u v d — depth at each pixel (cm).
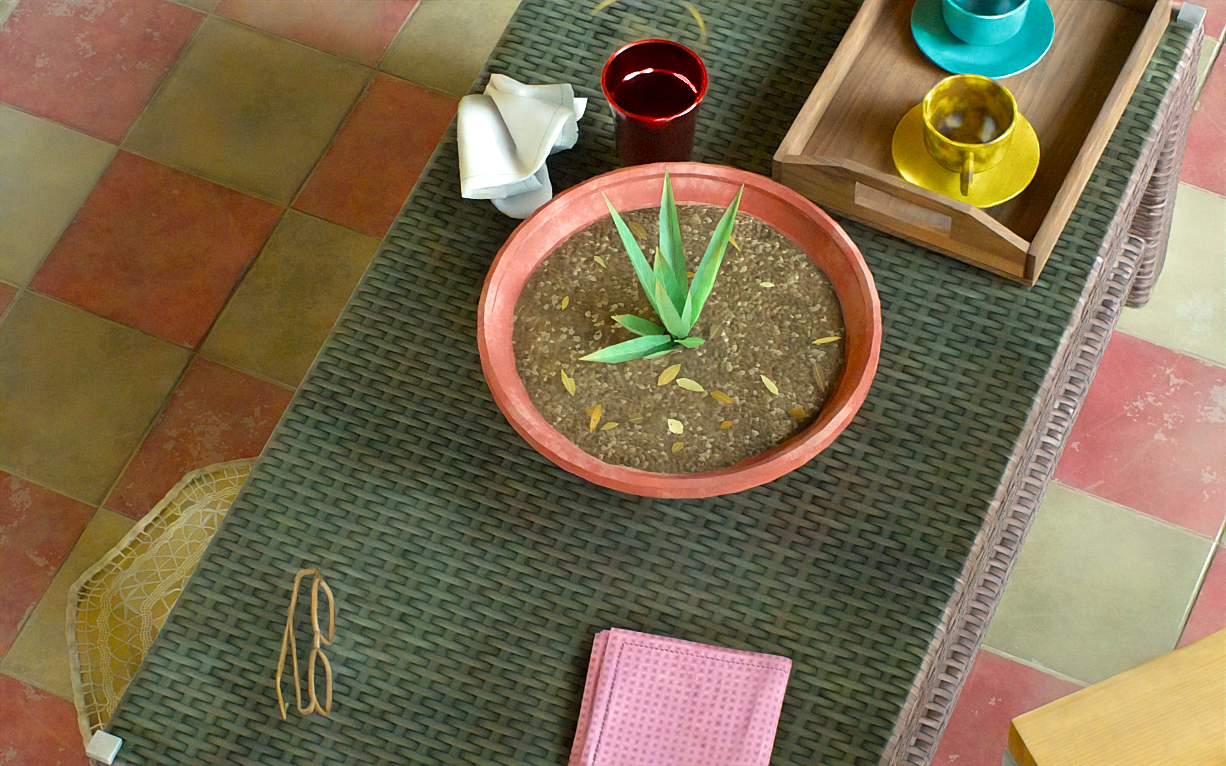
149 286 368.4
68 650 343.2
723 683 293.4
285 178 376.2
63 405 360.1
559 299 308.1
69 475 355.2
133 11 389.8
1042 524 350.6
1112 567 347.6
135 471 355.4
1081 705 225.1
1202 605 345.0
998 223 313.7
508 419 300.3
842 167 316.1
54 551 350.2
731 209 305.8
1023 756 224.7
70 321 366.0
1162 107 329.7
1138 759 222.9
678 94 320.3
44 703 340.4
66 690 341.2
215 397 360.4
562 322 306.8
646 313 307.1
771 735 290.6
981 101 322.9
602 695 292.6
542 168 322.1
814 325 306.4
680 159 318.7
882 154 324.6
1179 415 357.7
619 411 301.5
